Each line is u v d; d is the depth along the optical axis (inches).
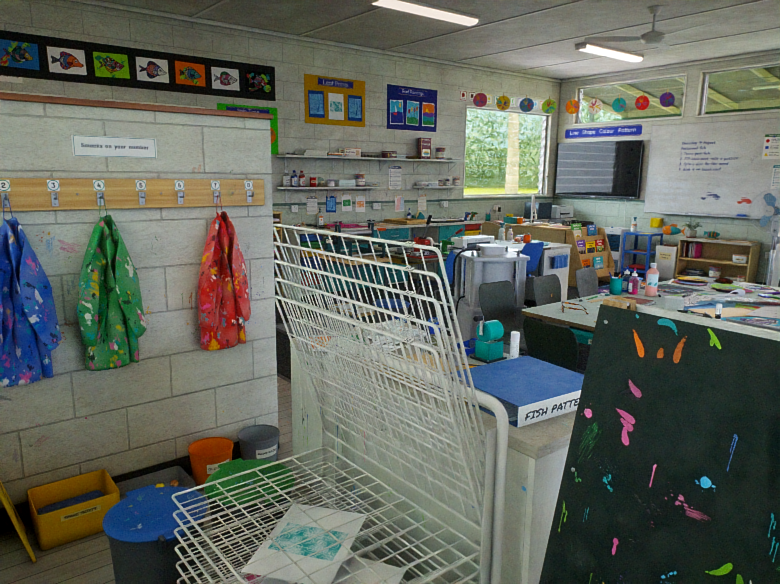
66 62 211.18
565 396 59.04
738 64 298.85
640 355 40.72
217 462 105.68
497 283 156.71
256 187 110.31
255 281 114.04
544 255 250.09
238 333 109.90
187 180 102.33
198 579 58.53
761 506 34.01
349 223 296.12
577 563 42.65
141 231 99.74
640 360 40.69
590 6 214.09
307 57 267.86
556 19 232.08
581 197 375.83
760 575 33.67
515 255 168.23
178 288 105.11
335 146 284.13
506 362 68.45
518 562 55.28
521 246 245.81
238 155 107.99
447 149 328.40
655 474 38.97
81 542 91.56
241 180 108.30
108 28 217.63
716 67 306.81
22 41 202.49
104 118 93.66
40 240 90.94
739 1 207.47
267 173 112.03
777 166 290.05
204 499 76.22
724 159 308.09
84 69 214.84
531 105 324.65
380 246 222.27
